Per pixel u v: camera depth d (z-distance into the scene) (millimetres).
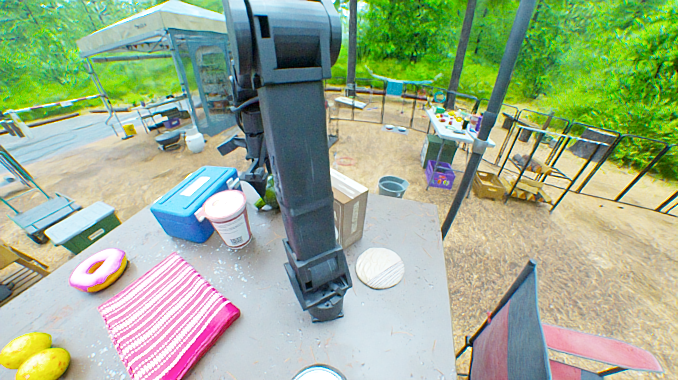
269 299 328
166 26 2381
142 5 17118
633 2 6414
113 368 214
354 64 6867
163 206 387
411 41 9751
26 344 190
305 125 167
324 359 254
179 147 3490
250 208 528
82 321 256
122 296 287
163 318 270
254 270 375
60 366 190
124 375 209
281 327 290
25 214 1560
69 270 330
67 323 250
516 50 360
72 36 10822
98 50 2770
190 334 256
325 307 266
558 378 567
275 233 458
